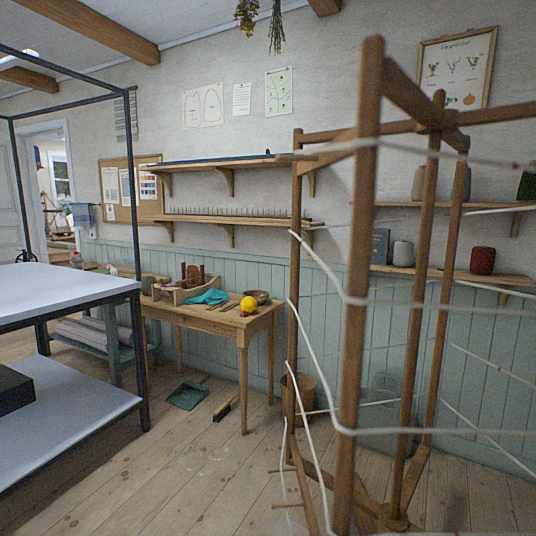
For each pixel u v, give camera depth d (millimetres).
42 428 1546
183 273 2133
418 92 613
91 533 1287
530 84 1315
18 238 3348
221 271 2280
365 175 510
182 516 1358
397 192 1633
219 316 1730
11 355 2750
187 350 2595
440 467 1629
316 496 1459
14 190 3264
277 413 2043
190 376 2466
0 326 1163
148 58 2151
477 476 1578
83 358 2715
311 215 1881
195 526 1317
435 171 838
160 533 1288
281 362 2165
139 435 1827
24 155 3350
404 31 1495
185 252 2406
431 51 1451
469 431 636
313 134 1032
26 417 1623
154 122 2349
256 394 2246
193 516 1358
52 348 2890
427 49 1457
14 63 1230
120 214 2691
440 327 1295
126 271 2660
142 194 2518
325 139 1009
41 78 2708
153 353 2551
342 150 619
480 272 1408
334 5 1556
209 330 1816
